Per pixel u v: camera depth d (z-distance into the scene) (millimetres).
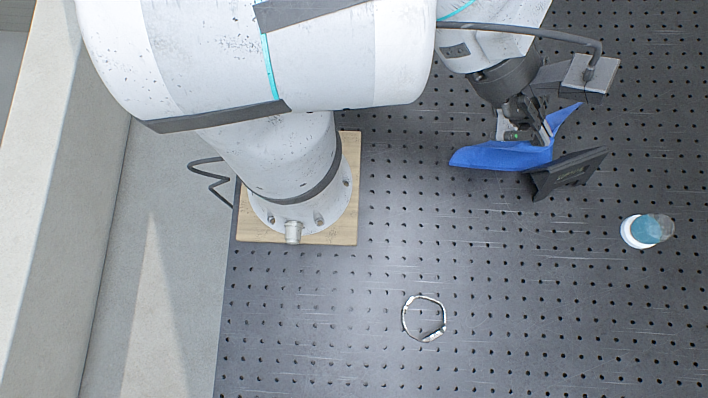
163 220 1405
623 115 657
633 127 652
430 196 634
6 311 1038
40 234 1092
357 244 619
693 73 670
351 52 231
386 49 231
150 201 1422
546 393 576
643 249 608
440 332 557
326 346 587
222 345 591
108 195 1374
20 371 1056
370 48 230
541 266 606
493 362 578
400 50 232
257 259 618
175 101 252
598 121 655
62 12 1231
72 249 1215
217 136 306
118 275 1367
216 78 239
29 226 1086
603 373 572
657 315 587
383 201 633
